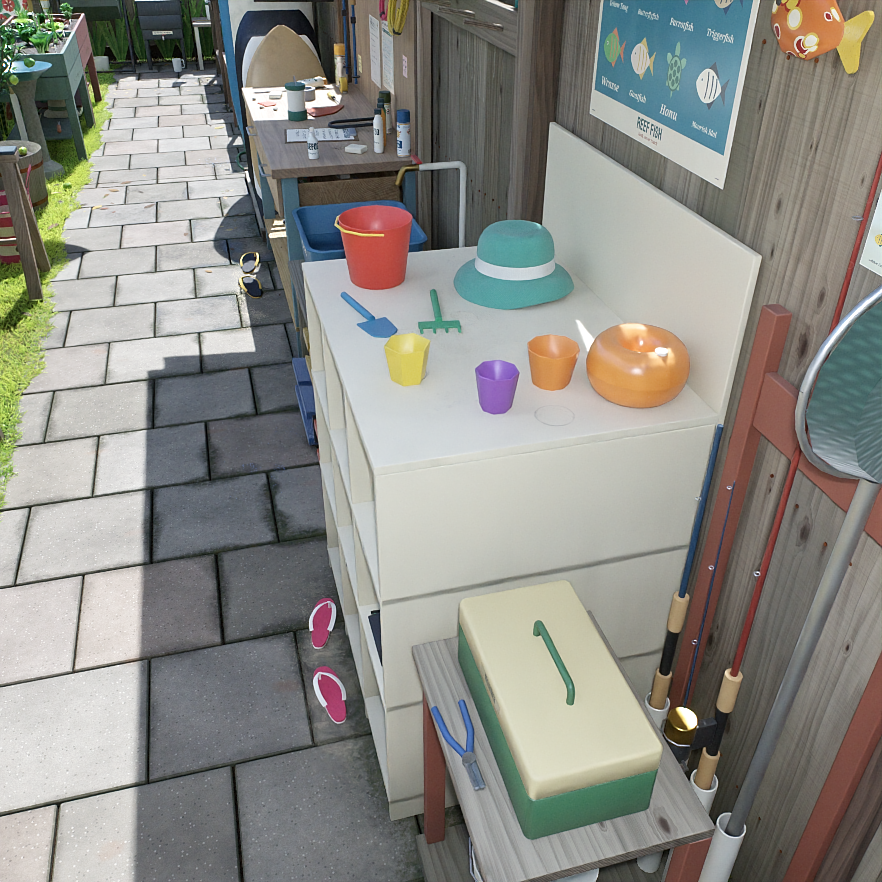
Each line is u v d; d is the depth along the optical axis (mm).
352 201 3469
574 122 2009
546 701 1251
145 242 4935
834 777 1314
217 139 6822
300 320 3423
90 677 2282
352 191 3447
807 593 1397
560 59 2035
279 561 2670
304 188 3389
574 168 1970
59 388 3546
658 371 1475
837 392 862
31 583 2588
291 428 3305
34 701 2215
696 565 1744
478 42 2592
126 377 3626
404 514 1454
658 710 1643
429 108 3102
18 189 4062
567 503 1542
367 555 1652
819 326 1277
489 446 1435
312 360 2236
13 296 4283
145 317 4113
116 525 2809
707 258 1486
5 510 2880
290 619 2464
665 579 1732
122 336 3945
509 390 1488
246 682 2272
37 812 1956
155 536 2766
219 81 8682
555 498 1527
